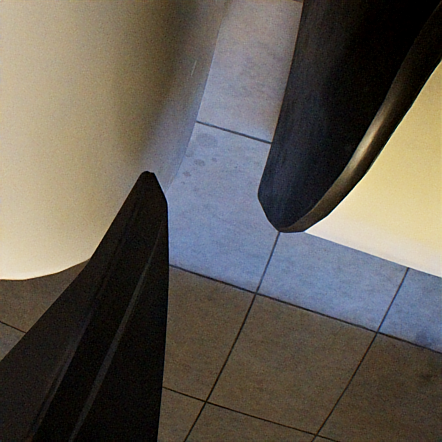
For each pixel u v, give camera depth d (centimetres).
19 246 11.8
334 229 18.0
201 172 40.6
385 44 10.9
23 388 7.3
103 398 8.2
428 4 8.8
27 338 8.1
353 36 14.4
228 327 42.5
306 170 18.6
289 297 39.3
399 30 10.0
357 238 17.7
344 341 37.6
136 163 14.5
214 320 43.0
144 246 9.3
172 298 44.4
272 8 34.6
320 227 18.6
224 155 39.4
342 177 13.5
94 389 8.0
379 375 36.4
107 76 10.8
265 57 35.9
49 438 6.9
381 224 15.1
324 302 37.9
